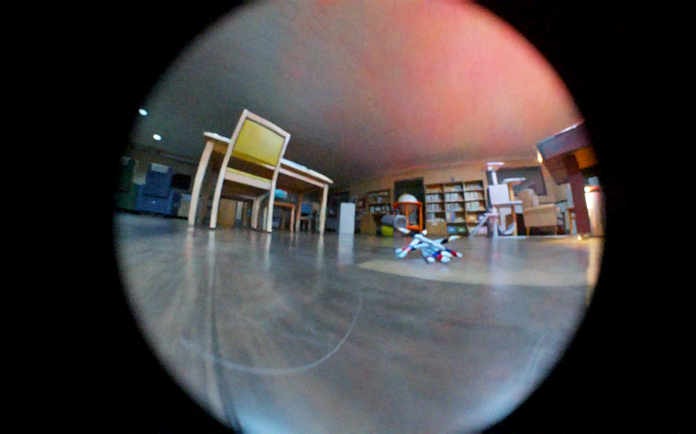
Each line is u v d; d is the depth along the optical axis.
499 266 0.150
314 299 0.088
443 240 0.254
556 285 0.051
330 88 1.663
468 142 2.525
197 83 0.852
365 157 3.998
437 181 3.918
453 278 0.131
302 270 0.155
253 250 0.228
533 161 2.036
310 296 0.092
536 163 1.979
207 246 0.179
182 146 2.122
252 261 0.156
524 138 1.669
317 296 0.094
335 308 0.079
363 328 0.060
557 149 0.345
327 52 1.052
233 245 0.241
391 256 0.294
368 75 1.422
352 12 0.564
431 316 0.067
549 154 0.409
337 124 2.579
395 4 0.447
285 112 2.095
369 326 0.062
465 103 1.546
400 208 2.591
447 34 0.632
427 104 1.810
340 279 0.138
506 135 1.849
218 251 0.166
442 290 0.103
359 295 0.102
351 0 0.434
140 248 0.061
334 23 0.681
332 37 0.853
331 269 0.173
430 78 1.304
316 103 1.969
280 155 0.971
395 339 0.050
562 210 1.419
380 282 0.133
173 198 1.394
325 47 0.979
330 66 1.269
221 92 1.226
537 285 0.065
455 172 3.573
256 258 0.175
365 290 0.112
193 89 0.904
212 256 0.134
